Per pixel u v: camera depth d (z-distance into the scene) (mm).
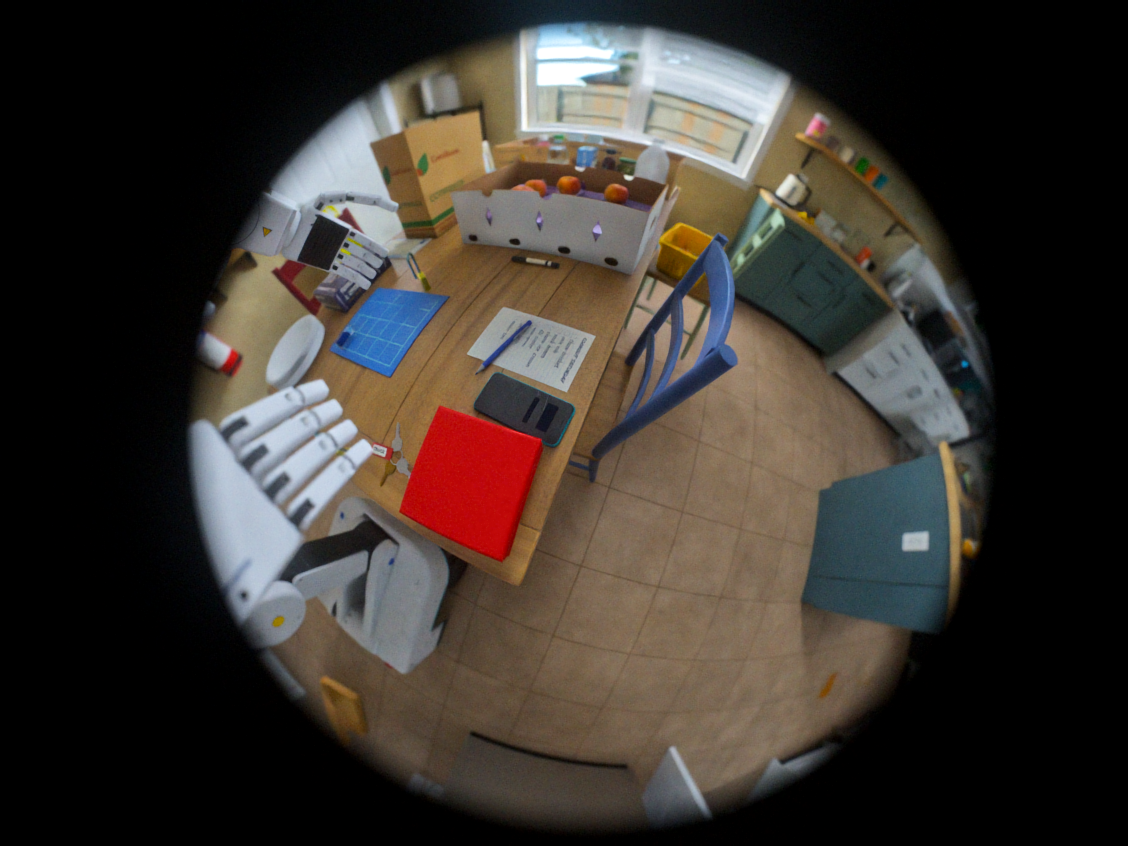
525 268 490
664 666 821
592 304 464
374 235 1109
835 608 692
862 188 523
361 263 223
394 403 354
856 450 1382
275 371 290
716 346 229
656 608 933
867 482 828
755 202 1075
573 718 676
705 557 1031
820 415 1424
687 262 847
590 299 468
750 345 1527
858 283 895
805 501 1176
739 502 1137
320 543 356
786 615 922
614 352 796
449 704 613
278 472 59
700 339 1465
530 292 462
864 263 780
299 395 85
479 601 864
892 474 667
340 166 496
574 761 533
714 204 1282
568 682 762
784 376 1483
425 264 484
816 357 1656
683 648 860
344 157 475
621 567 990
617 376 767
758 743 556
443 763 413
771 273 1282
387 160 259
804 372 1546
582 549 1002
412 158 270
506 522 280
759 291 1469
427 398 364
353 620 454
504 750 488
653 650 853
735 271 760
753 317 1656
